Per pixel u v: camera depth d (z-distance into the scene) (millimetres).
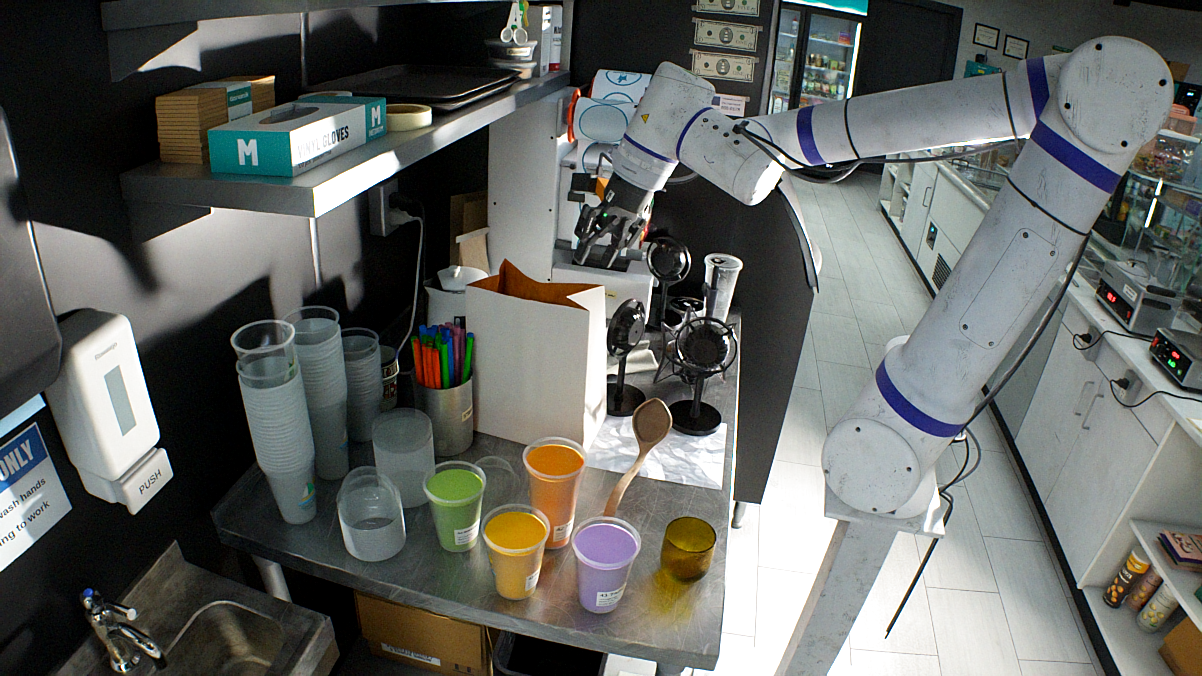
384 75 1325
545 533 927
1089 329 2103
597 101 1411
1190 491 1645
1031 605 1969
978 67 6206
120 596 800
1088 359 2094
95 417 654
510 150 1518
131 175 721
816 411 3021
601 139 1434
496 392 1246
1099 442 1971
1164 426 1610
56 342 569
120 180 727
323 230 1273
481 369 1236
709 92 1011
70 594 707
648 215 1687
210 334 981
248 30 916
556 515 1001
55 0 569
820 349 3556
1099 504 1892
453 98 1055
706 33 1604
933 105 874
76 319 670
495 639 1401
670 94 1005
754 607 2007
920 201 4684
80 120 644
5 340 505
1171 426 1577
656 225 1865
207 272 951
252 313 1087
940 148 4520
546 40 1529
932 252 4299
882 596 2046
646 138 1039
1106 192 648
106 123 687
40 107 584
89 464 684
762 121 1049
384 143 863
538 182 1540
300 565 982
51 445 672
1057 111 650
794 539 2286
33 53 561
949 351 825
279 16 982
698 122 992
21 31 543
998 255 746
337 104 835
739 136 971
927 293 4402
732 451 1301
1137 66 549
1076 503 2047
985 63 6236
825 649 1375
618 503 1073
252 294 1078
